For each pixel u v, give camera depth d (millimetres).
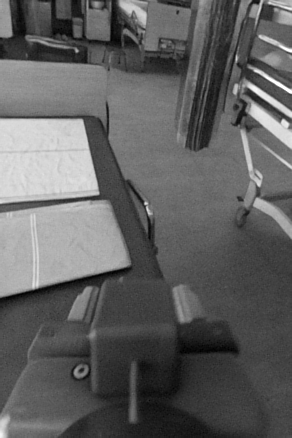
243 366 108
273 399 1263
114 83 3937
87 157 969
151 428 72
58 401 89
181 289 181
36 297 577
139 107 3457
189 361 108
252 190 1899
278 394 1283
